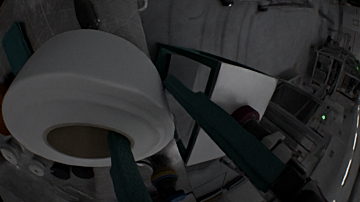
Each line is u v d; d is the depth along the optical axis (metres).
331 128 2.422
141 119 0.077
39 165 0.184
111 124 0.072
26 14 0.071
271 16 1.287
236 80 0.371
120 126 0.077
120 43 0.074
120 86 0.053
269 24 1.343
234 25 1.182
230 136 0.053
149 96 0.066
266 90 0.473
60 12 0.108
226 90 0.374
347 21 2.625
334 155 3.141
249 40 1.352
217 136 0.057
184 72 0.971
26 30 0.085
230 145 0.051
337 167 2.611
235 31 1.224
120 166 0.072
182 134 1.675
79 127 0.119
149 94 0.067
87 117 0.059
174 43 1.068
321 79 2.259
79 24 0.128
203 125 0.063
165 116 0.084
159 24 0.936
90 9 0.123
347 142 3.102
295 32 1.655
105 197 0.369
